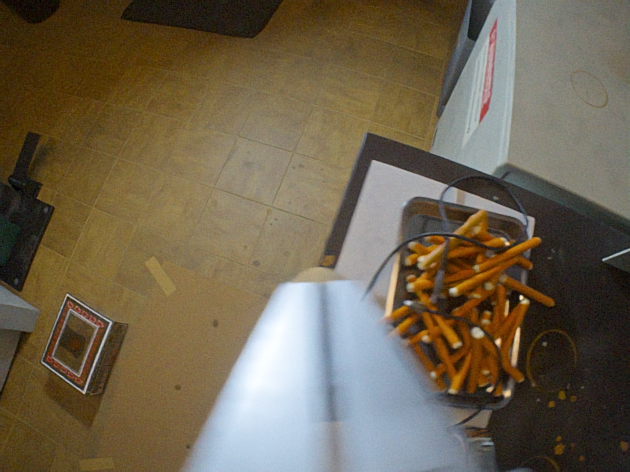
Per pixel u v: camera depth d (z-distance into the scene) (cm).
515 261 40.2
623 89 54.6
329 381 8.2
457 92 109.7
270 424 6.3
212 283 135.7
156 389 124.8
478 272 39.2
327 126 153.6
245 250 139.5
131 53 168.7
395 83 159.9
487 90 70.1
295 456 5.8
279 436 6.1
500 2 73.2
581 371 41.4
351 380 7.2
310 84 159.8
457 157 84.3
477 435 33.2
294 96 158.1
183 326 131.4
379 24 170.7
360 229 47.0
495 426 40.1
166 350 128.9
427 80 160.6
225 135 153.0
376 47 166.1
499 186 48.8
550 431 39.4
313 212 143.3
